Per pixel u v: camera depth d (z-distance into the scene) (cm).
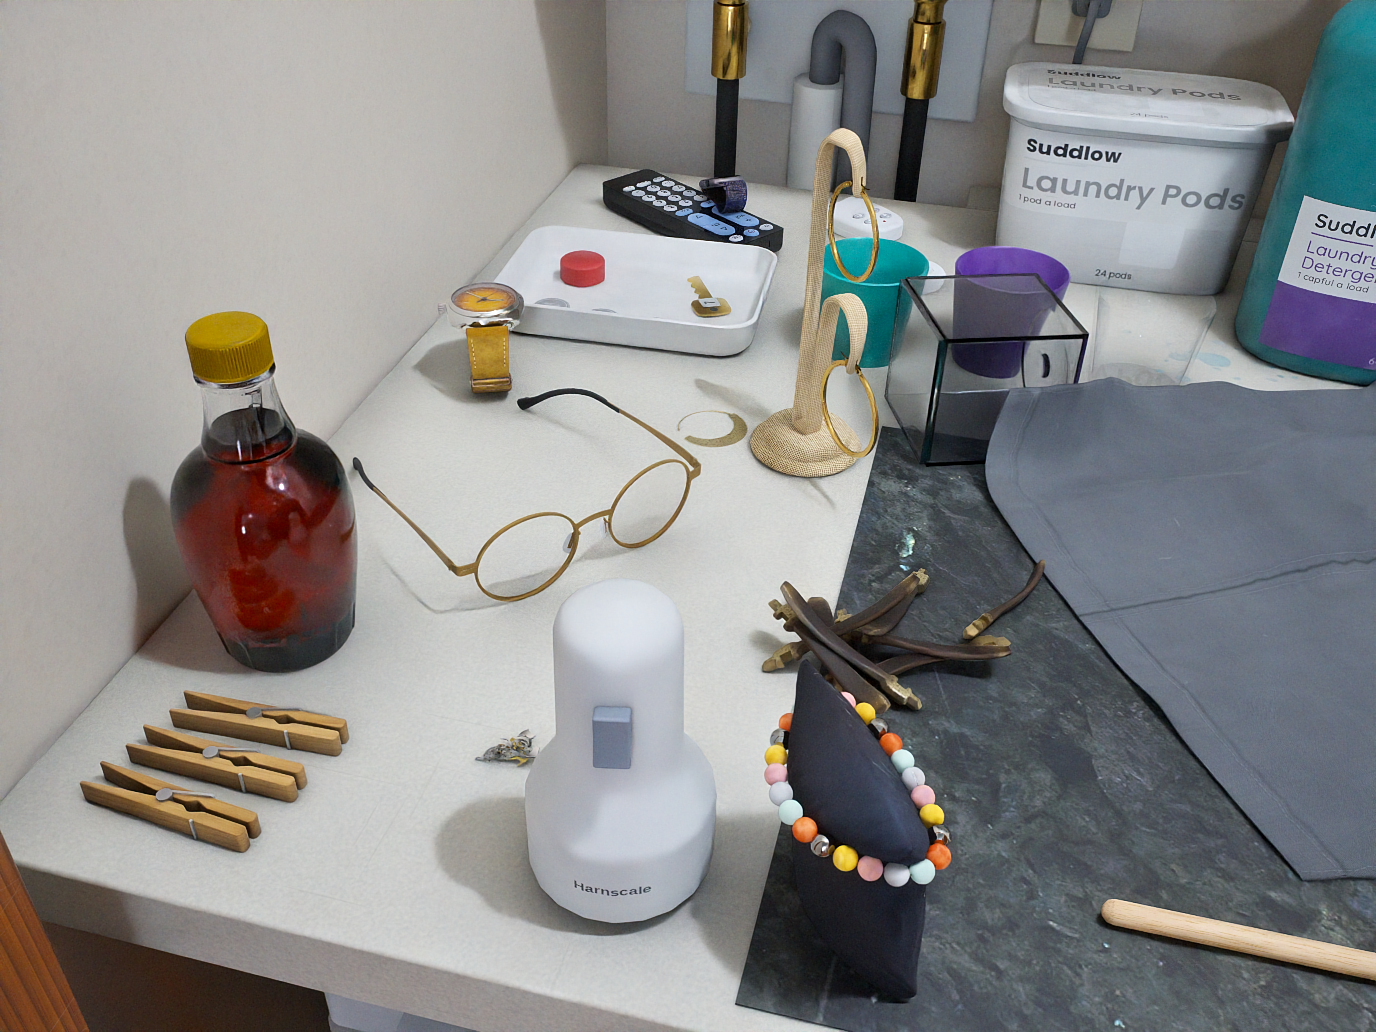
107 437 52.1
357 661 55.8
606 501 65.9
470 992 44.1
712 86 105.5
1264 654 56.9
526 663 55.9
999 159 104.3
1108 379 70.0
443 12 75.9
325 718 51.6
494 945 44.4
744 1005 42.6
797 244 92.2
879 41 100.2
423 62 74.4
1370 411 74.7
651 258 87.4
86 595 52.4
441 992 44.5
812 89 99.0
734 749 52.1
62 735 51.8
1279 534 62.2
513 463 68.5
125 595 55.0
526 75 90.5
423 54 74.2
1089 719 53.8
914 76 96.5
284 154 61.5
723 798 50.0
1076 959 44.3
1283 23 93.6
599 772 41.7
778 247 90.2
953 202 107.2
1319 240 73.8
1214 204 82.9
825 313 63.9
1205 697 54.5
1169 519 63.7
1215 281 86.3
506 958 44.0
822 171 63.0
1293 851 48.1
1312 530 62.2
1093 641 57.8
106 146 49.2
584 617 39.9
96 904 46.9
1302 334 76.9
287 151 61.7
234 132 57.2
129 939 47.8
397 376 75.7
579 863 42.8
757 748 52.2
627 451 69.7
